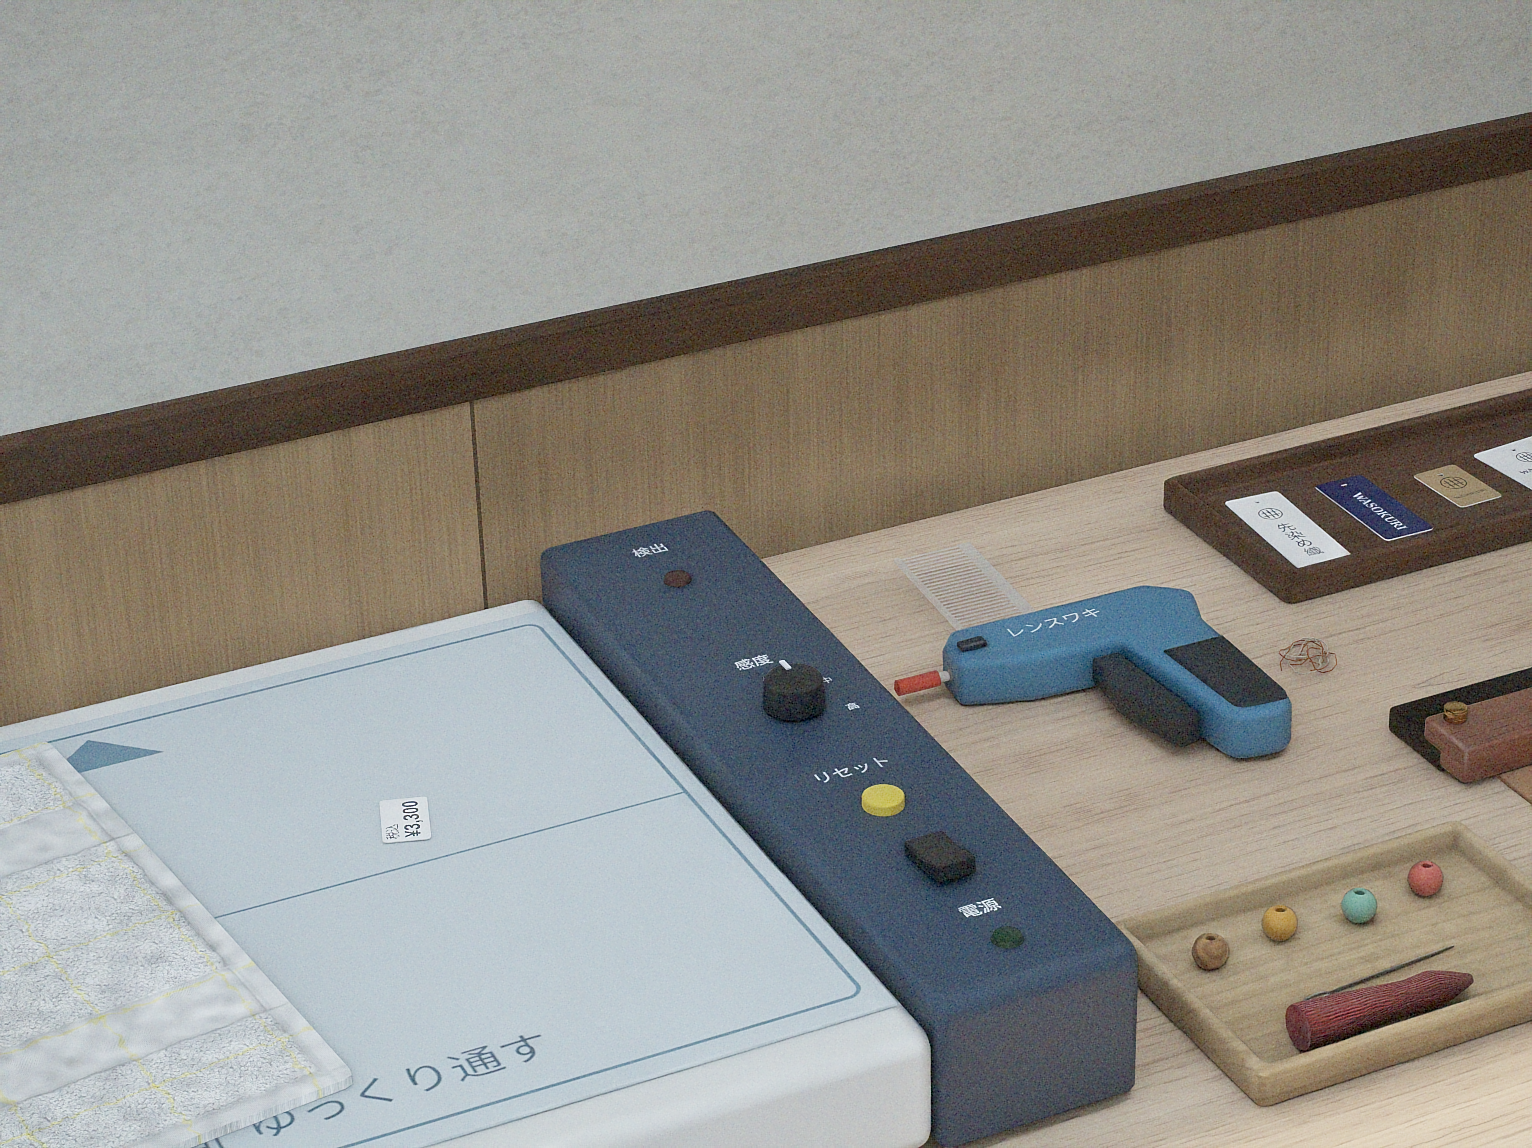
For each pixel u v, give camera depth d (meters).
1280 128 1.703
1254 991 1.327
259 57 1.461
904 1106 1.228
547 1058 1.210
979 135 1.630
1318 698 1.524
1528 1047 1.300
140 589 1.540
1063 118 1.646
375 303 1.532
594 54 1.527
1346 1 1.688
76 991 1.244
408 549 1.591
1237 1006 1.318
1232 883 1.400
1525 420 1.746
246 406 1.518
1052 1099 1.258
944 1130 1.242
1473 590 1.605
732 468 1.648
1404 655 1.555
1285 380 1.770
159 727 1.411
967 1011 1.223
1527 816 1.438
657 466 1.630
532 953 1.266
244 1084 1.194
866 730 1.369
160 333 1.494
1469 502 1.669
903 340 1.659
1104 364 1.716
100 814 1.347
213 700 1.429
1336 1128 1.260
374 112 1.494
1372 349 1.786
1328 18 1.688
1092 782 1.469
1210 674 1.490
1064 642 1.523
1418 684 1.533
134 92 1.444
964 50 1.607
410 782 1.370
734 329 1.609
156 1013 1.231
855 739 1.364
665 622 1.441
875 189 1.618
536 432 1.594
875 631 1.585
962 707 1.525
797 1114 1.208
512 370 1.568
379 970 1.259
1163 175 1.684
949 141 1.624
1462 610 1.589
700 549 1.492
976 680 1.517
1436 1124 1.261
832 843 1.303
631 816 1.345
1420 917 1.367
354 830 1.340
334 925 1.284
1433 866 1.375
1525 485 1.684
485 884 1.306
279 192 1.490
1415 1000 1.302
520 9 1.503
